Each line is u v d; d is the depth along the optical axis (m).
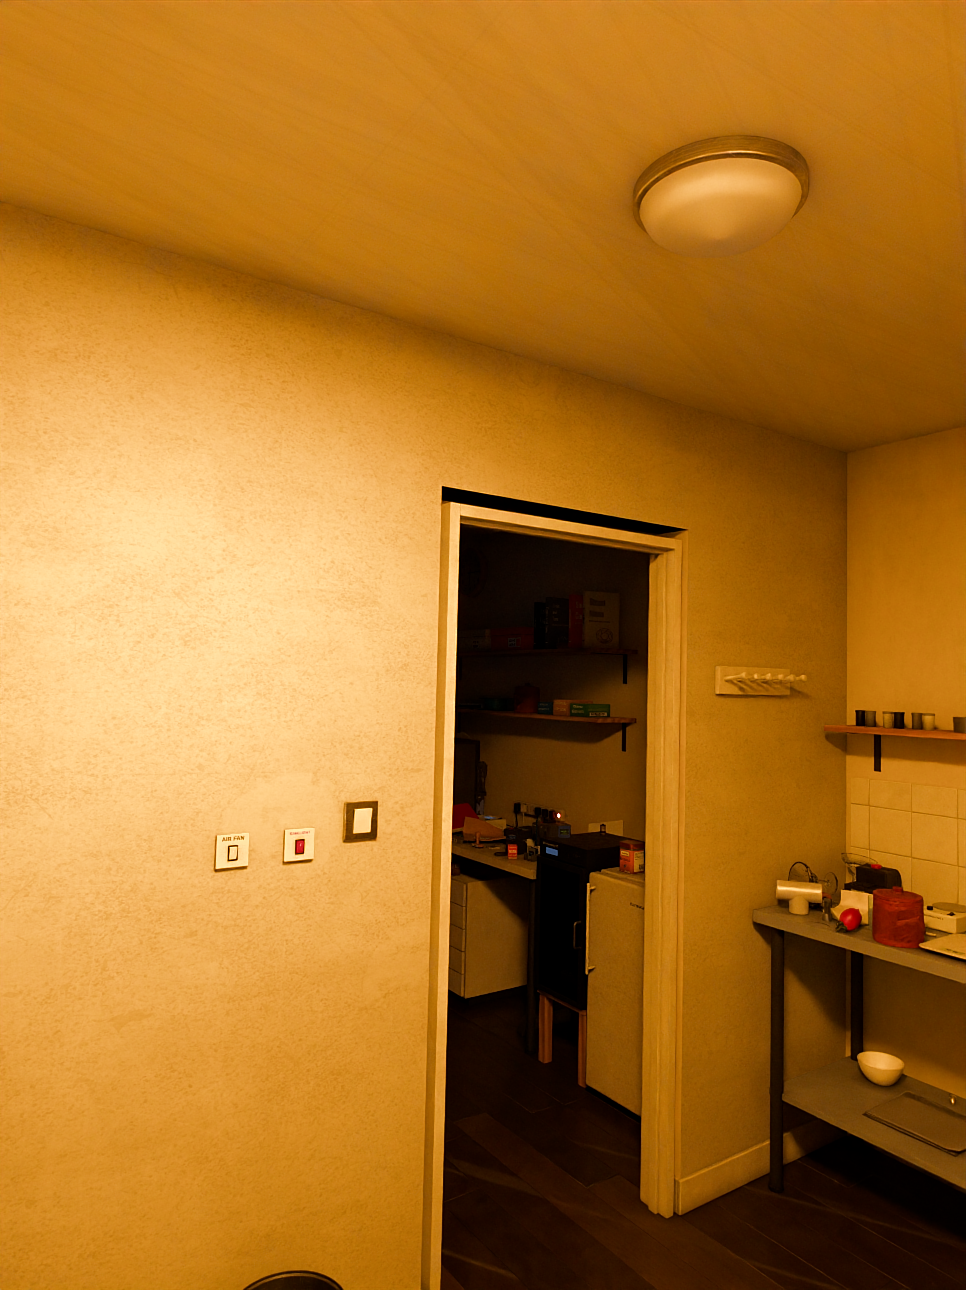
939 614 2.849
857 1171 2.794
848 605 3.124
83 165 1.483
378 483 2.042
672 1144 2.543
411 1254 2.036
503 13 1.124
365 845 1.996
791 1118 2.865
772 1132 2.683
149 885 1.721
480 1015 4.028
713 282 1.856
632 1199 2.613
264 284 1.893
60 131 1.392
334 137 1.390
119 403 1.713
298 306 1.937
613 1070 3.145
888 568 3.004
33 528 1.619
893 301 1.926
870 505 3.071
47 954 1.613
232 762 1.823
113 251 1.714
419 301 1.983
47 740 1.623
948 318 2.007
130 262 1.732
